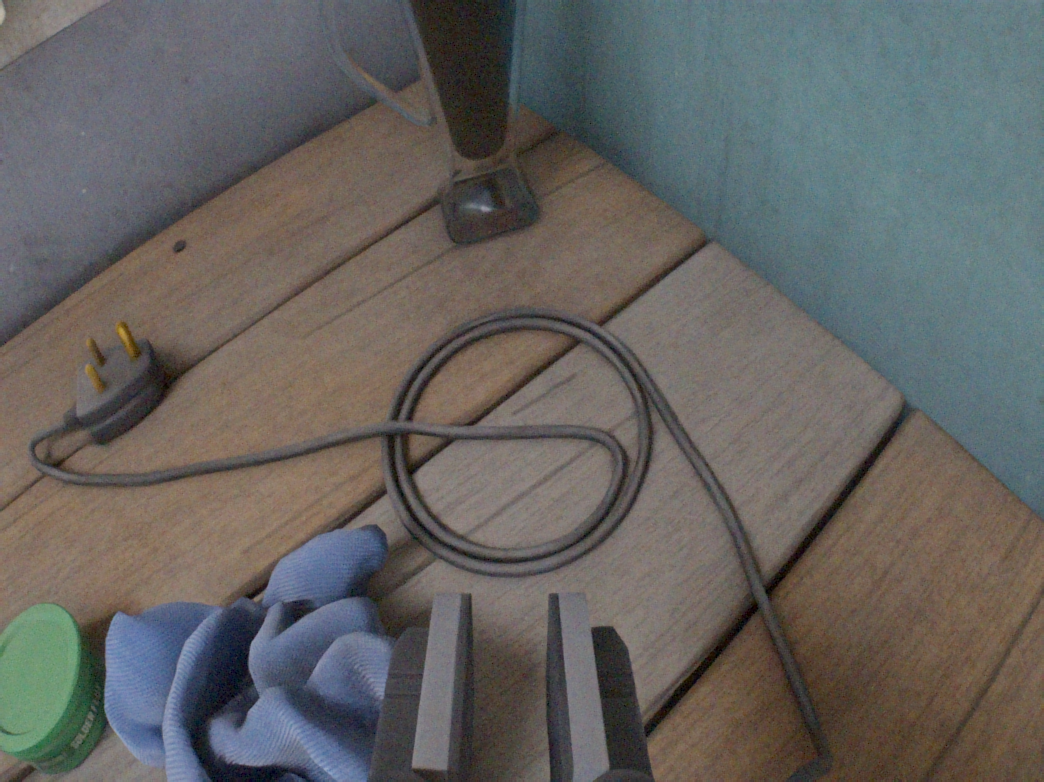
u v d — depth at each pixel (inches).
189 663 7.86
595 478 11.28
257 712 7.21
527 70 20.05
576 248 14.81
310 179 17.73
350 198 16.92
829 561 9.89
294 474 11.93
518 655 9.62
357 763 6.92
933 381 12.19
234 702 8.24
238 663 8.91
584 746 3.48
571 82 18.50
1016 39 8.16
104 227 17.25
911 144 10.63
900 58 10.10
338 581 9.38
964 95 9.35
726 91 13.93
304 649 8.22
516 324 13.38
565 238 15.05
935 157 10.31
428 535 10.75
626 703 3.95
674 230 14.89
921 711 8.31
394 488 11.33
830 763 6.58
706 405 11.94
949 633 8.88
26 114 14.38
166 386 13.63
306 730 6.94
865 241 12.41
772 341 12.68
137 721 8.50
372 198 16.80
